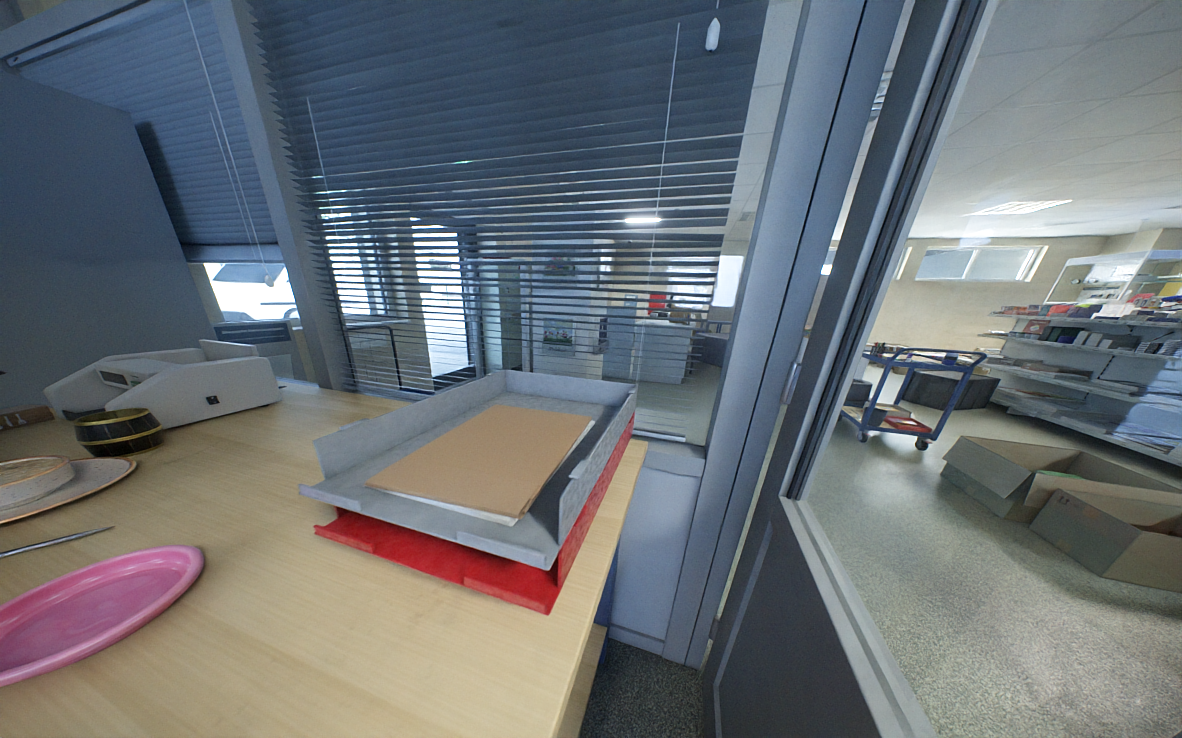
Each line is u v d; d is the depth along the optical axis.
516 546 0.222
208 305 1.377
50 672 0.232
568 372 1.056
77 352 0.761
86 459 0.484
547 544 0.237
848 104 0.407
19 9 0.894
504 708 0.221
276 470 0.494
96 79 0.826
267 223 0.816
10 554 0.325
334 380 0.915
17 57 0.868
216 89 0.720
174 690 0.225
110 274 0.787
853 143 0.417
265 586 0.304
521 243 3.656
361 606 0.288
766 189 0.473
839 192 0.438
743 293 0.523
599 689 0.795
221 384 0.666
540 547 0.234
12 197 0.662
